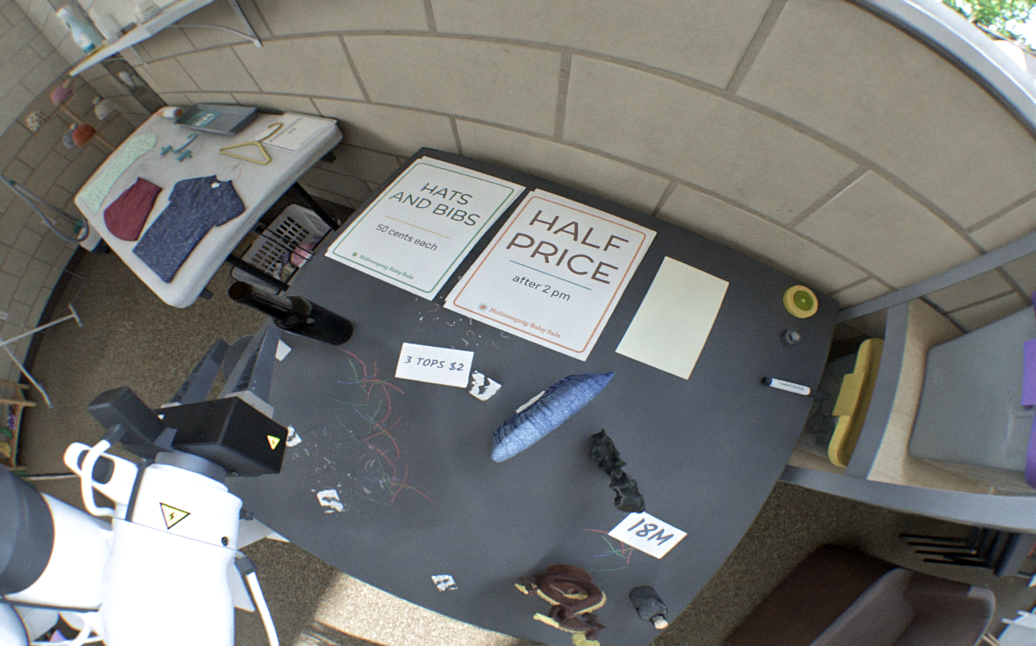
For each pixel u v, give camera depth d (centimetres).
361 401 47.3
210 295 64.5
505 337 50.7
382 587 37.0
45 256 108.3
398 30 37.6
